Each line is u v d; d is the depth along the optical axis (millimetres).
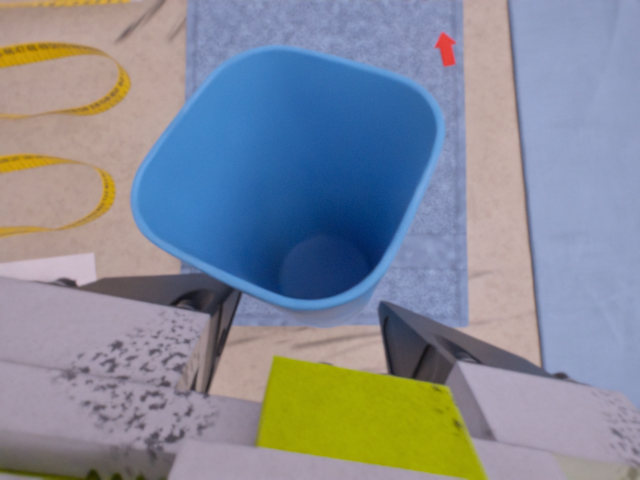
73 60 308
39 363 54
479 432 66
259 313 290
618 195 294
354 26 303
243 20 304
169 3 310
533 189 297
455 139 297
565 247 293
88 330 62
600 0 304
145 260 298
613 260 291
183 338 65
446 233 292
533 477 55
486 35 307
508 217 298
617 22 303
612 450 65
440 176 295
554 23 304
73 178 302
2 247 299
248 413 53
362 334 293
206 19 304
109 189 289
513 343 292
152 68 307
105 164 303
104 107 298
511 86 304
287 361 51
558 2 305
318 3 305
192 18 305
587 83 300
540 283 292
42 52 302
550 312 291
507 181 299
